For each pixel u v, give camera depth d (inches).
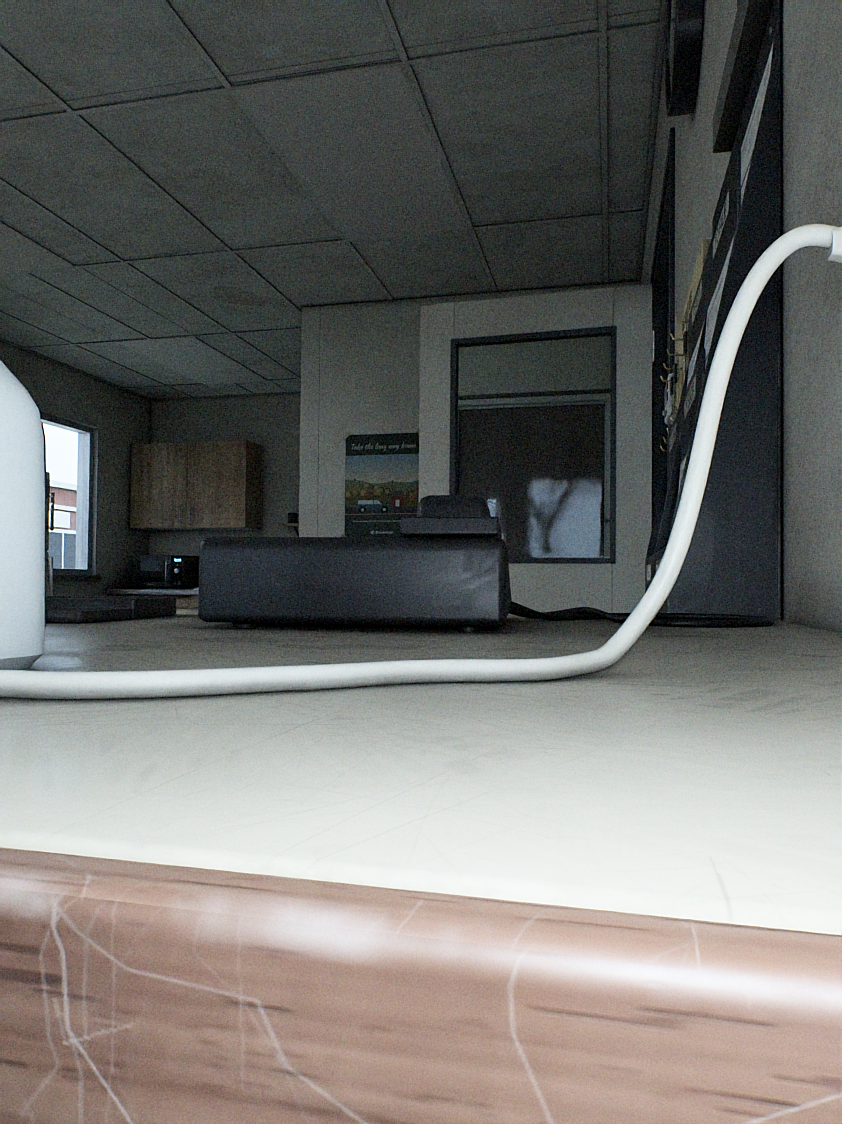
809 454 25.30
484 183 128.59
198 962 2.95
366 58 98.14
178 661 11.91
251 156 121.12
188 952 2.96
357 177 126.32
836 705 8.14
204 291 177.91
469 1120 2.69
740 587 29.33
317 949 2.85
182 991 2.96
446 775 5.03
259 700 8.11
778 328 29.24
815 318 24.62
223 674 8.37
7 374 10.71
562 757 5.59
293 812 4.20
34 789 4.61
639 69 99.77
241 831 3.87
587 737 6.32
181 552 280.99
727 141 40.82
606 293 116.19
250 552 19.87
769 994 2.50
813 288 24.88
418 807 4.31
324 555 19.61
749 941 2.68
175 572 261.30
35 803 4.32
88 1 88.90
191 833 3.83
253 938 2.91
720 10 46.50
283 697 8.33
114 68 100.54
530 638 17.59
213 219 142.35
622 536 114.67
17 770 5.06
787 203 28.60
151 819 4.05
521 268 163.19
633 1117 2.57
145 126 113.35
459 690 9.00
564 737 6.31
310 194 132.30
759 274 10.80
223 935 2.94
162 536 282.92
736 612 29.34
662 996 2.57
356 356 183.26
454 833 3.87
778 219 29.33
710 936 2.72
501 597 19.06
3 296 182.22
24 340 215.74
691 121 63.17
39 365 229.66
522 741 6.14
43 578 10.83
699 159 57.31
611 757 5.60
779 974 2.53
